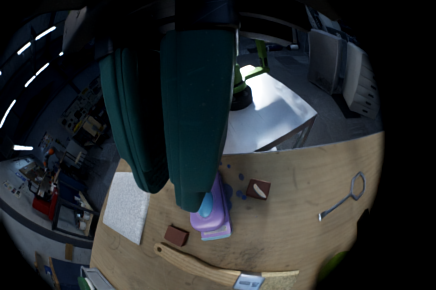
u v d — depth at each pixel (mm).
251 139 362
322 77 677
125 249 142
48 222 528
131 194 206
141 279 90
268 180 126
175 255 106
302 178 97
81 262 533
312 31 375
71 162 2992
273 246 69
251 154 161
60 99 3564
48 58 2262
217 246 104
